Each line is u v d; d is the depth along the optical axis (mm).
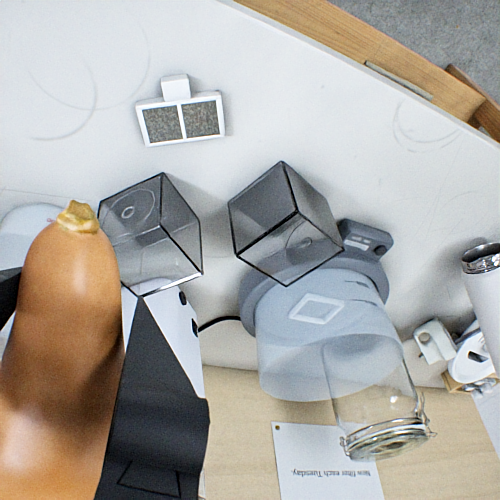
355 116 389
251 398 714
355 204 475
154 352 116
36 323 124
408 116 394
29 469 126
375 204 479
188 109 352
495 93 1279
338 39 893
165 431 82
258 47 330
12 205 416
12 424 127
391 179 453
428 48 1147
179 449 81
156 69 333
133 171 406
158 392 89
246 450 645
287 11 837
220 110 356
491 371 765
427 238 535
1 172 384
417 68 963
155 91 348
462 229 530
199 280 543
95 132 369
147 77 337
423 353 676
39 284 122
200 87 350
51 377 125
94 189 416
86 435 132
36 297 123
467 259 562
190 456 82
